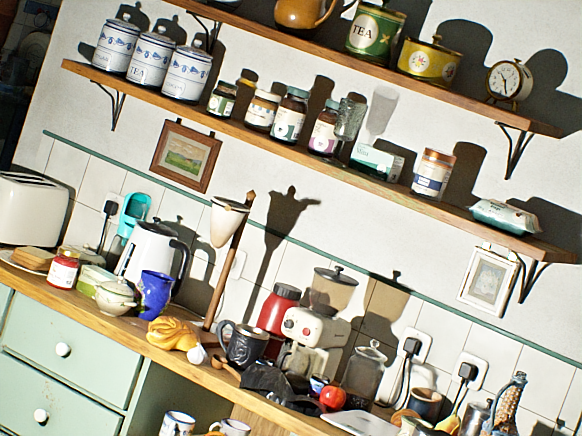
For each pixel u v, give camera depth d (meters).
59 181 4.904
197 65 4.494
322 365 4.115
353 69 4.154
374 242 4.322
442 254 4.212
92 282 4.364
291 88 4.307
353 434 3.833
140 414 4.159
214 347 4.270
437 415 4.183
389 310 4.275
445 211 3.990
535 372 4.046
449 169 4.096
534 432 4.039
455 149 4.208
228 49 4.609
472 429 3.868
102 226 4.806
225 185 4.589
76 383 4.211
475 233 3.942
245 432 4.254
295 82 4.483
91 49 4.878
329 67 4.427
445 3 4.248
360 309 4.322
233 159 4.580
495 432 3.750
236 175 4.571
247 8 4.582
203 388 4.356
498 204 3.969
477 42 4.192
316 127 4.296
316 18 4.314
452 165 4.099
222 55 4.619
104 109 4.839
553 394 4.017
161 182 4.695
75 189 4.869
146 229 4.429
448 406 4.168
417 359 4.212
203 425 4.423
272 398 3.916
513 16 4.142
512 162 4.108
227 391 3.943
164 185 4.689
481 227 3.934
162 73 4.588
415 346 4.193
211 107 4.425
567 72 4.055
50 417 4.251
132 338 4.106
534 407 4.042
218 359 4.075
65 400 4.227
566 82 4.055
